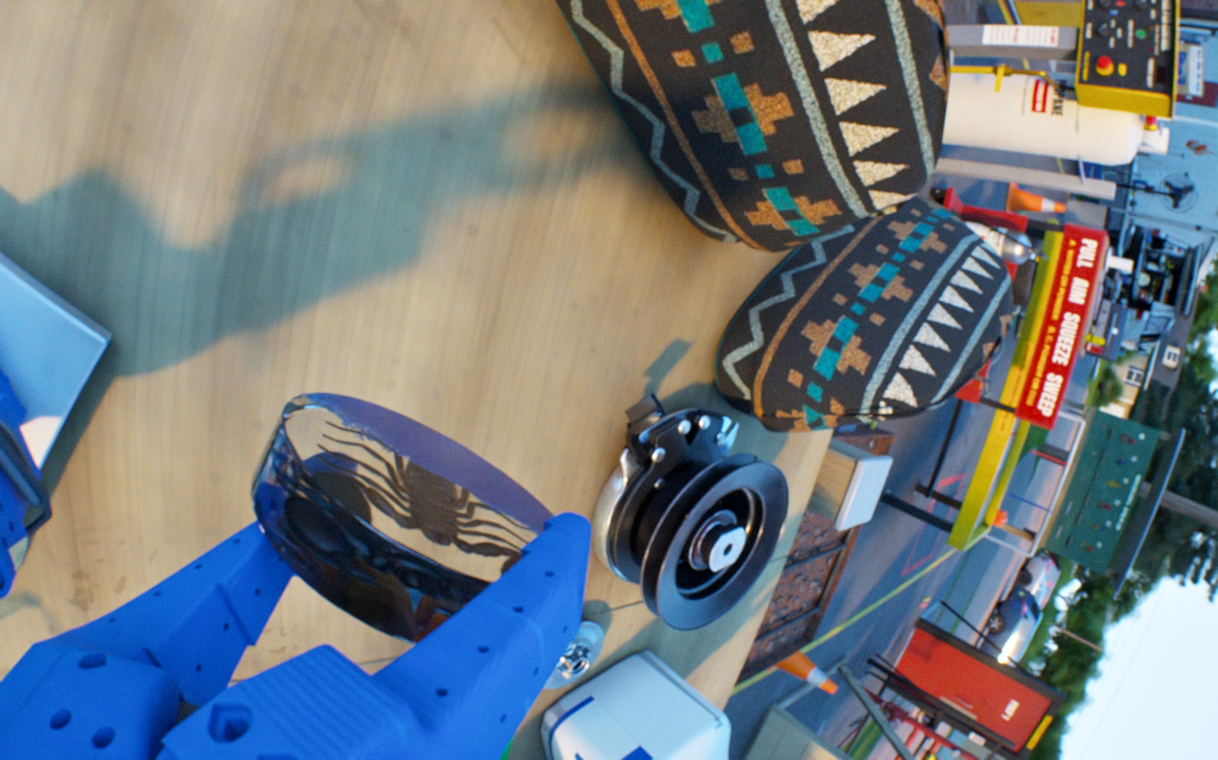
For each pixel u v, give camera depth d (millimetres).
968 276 423
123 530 219
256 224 230
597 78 324
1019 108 1849
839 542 2645
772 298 452
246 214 226
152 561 232
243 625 87
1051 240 2838
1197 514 7428
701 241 426
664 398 452
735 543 429
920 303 411
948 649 5975
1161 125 1516
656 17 245
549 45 297
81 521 202
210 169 208
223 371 239
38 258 165
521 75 293
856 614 4192
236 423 250
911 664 6297
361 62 236
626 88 300
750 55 242
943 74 218
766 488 441
